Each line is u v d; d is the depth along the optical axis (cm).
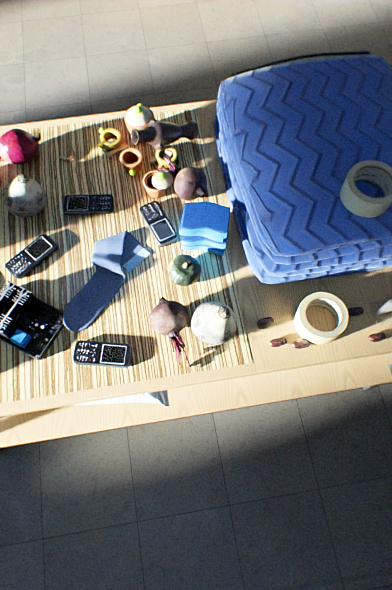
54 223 111.3
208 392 141.8
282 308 103.2
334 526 151.2
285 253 91.1
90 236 109.9
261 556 147.8
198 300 103.7
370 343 100.2
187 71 228.1
